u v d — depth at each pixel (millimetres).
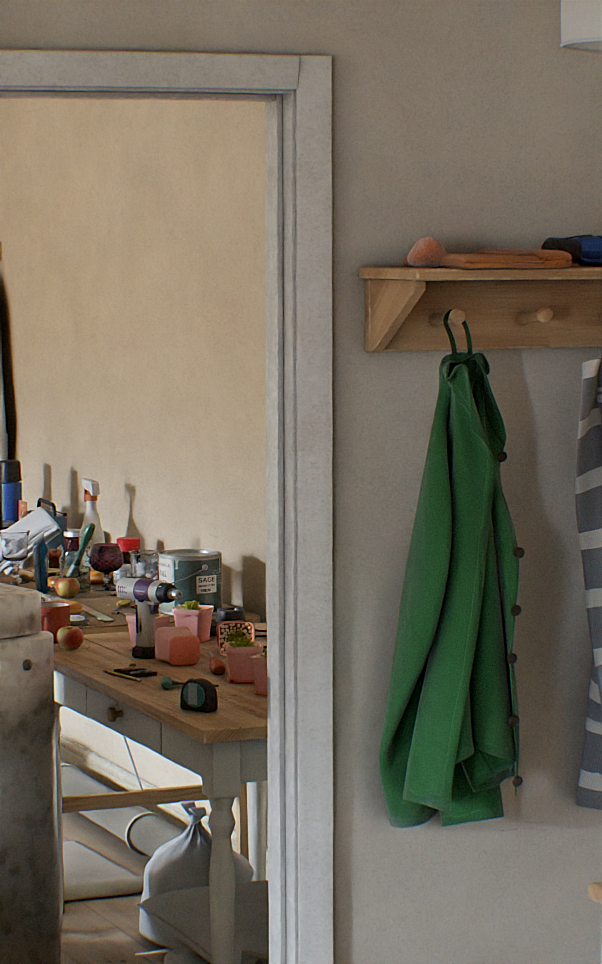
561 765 4153
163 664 5664
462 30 3951
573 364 4088
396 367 3962
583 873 4192
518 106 4003
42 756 5307
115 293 7222
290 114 3852
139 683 5427
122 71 3722
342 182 3895
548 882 4167
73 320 7560
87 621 6164
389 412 3965
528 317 3983
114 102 7165
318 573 3926
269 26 3821
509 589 3884
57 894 5372
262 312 6280
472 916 4115
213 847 5030
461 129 3967
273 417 3936
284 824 3995
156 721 5304
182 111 6700
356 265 3918
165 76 3751
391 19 3901
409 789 3901
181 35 3766
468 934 4116
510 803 4122
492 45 3975
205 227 6590
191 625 5951
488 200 3998
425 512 3869
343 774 3995
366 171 3909
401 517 3991
